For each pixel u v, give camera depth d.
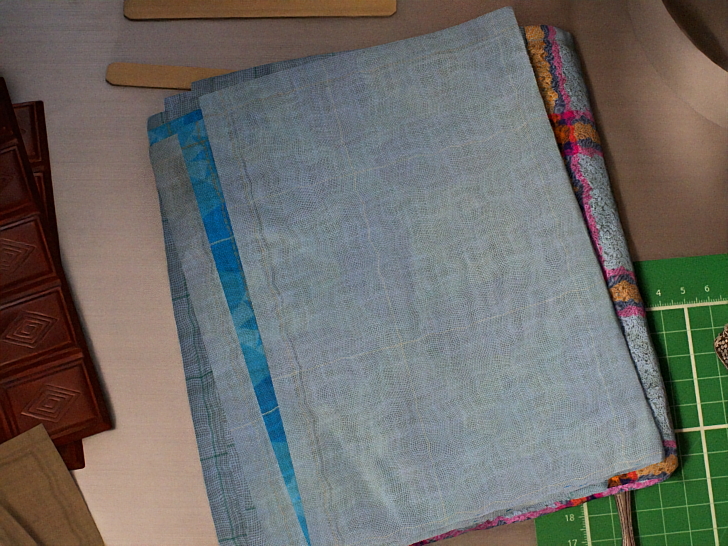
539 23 0.802
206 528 0.742
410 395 0.732
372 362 0.736
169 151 0.770
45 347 0.744
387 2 0.801
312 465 0.725
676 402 0.755
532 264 0.744
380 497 0.718
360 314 0.741
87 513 0.741
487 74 0.766
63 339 0.745
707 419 0.753
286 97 0.764
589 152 0.766
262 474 0.733
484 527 0.739
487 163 0.758
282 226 0.751
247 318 0.746
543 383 0.731
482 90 0.765
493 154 0.759
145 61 0.795
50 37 0.797
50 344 0.745
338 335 0.739
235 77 0.776
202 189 0.761
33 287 0.755
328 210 0.752
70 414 0.737
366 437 0.727
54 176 0.780
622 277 0.746
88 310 0.765
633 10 0.795
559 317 0.737
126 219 0.776
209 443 0.747
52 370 0.744
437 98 0.766
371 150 0.759
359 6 0.801
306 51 0.797
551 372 0.731
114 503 0.744
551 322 0.737
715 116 0.785
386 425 0.729
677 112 0.792
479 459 0.723
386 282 0.745
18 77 0.792
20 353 0.744
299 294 0.744
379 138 0.761
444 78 0.768
